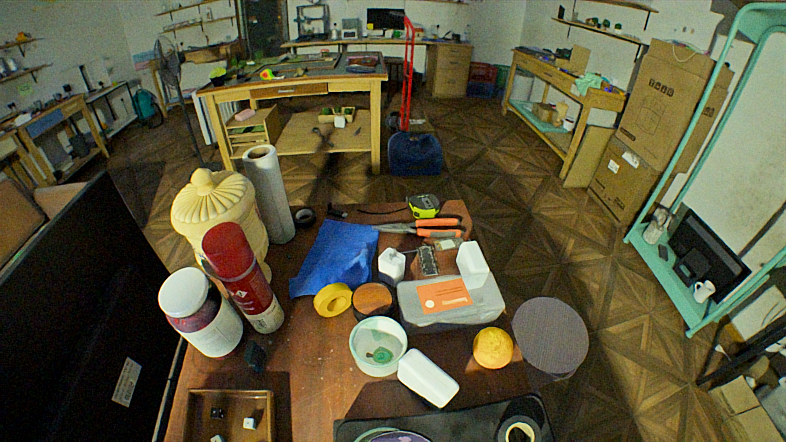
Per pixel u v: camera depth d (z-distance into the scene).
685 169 1.435
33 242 0.228
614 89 1.843
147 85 3.171
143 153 2.412
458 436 0.304
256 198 0.538
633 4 1.498
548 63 2.320
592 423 0.861
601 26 2.090
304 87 1.670
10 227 0.717
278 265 0.574
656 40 1.239
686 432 0.729
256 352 0.387
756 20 0.681
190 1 2.592
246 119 1.893
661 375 0.971
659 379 0.957
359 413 0.366
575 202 2.052
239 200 0.390
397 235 0.664
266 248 0.479
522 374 0.418
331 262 0.580
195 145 1.935
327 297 0.452
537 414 0.321
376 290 0.481
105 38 2.322
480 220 1.835
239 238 0.337
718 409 0.756
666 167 1.408
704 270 1.149
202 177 0.363
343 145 2.062
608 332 1.199
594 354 1.113
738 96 0.967
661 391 0.908
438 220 0.684
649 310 1.278
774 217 0.853
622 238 1.753
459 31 3.582
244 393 0.346
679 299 1.216
